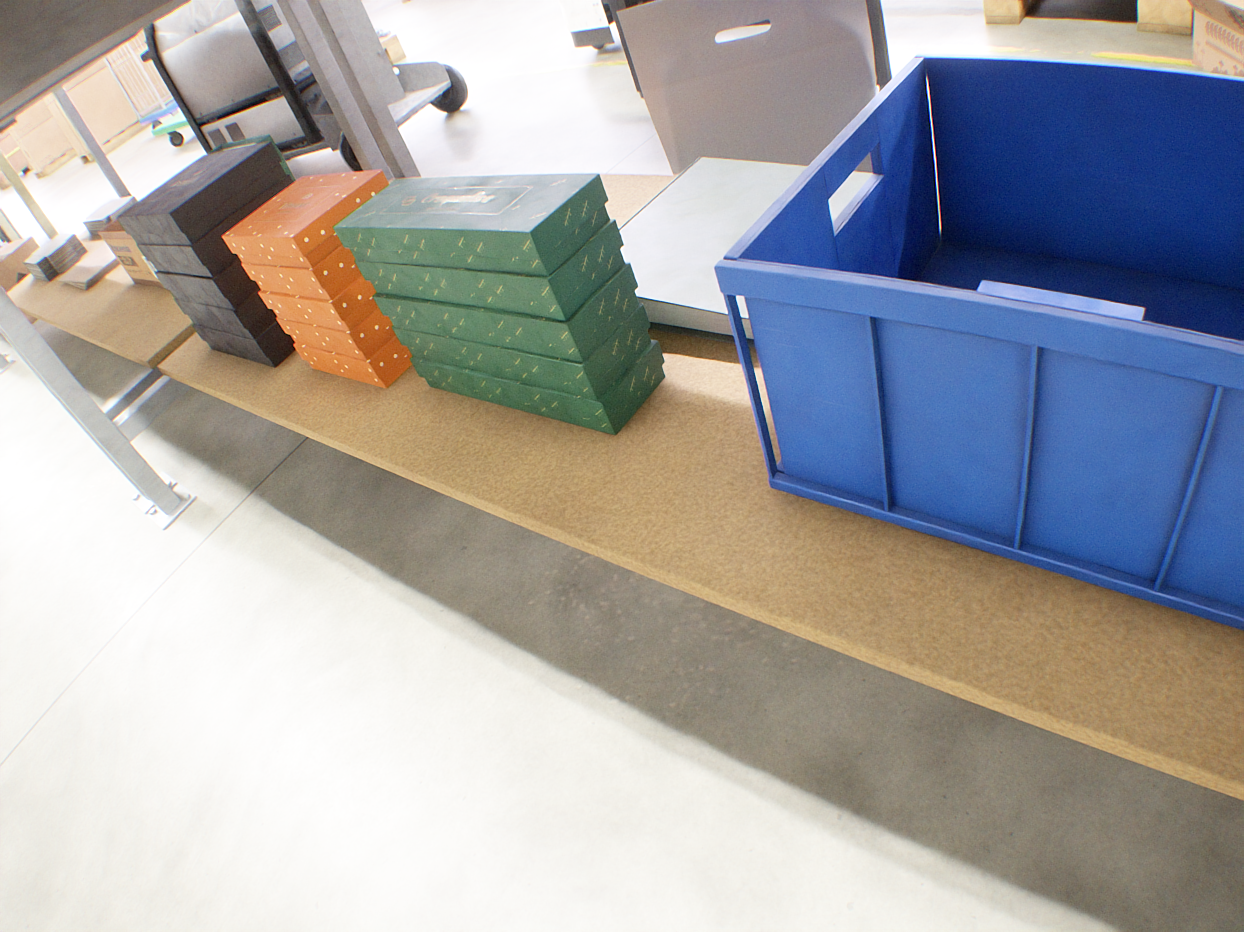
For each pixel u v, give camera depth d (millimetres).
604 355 699
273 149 984
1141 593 451
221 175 938
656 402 760
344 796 809
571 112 2186
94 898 792
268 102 2378
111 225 1645
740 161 984
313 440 1337
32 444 1844
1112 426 392
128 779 914
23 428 1962
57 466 1676
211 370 1168
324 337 929
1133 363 348
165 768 910
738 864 643
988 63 614
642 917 634
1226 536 387
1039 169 659
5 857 873
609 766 749
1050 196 672
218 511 1282
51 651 1166
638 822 699
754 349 772
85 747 980
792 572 575
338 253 833
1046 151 642
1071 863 548
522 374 760
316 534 1147
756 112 1162
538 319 668
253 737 905
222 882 768
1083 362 377
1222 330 579
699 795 700
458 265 683
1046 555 490
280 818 810
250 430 1442
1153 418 370
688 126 1178
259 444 1392
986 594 510
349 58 1345
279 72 2251
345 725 879
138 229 1015
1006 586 508
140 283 1698
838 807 651
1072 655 458
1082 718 428
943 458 495
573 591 920
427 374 879
